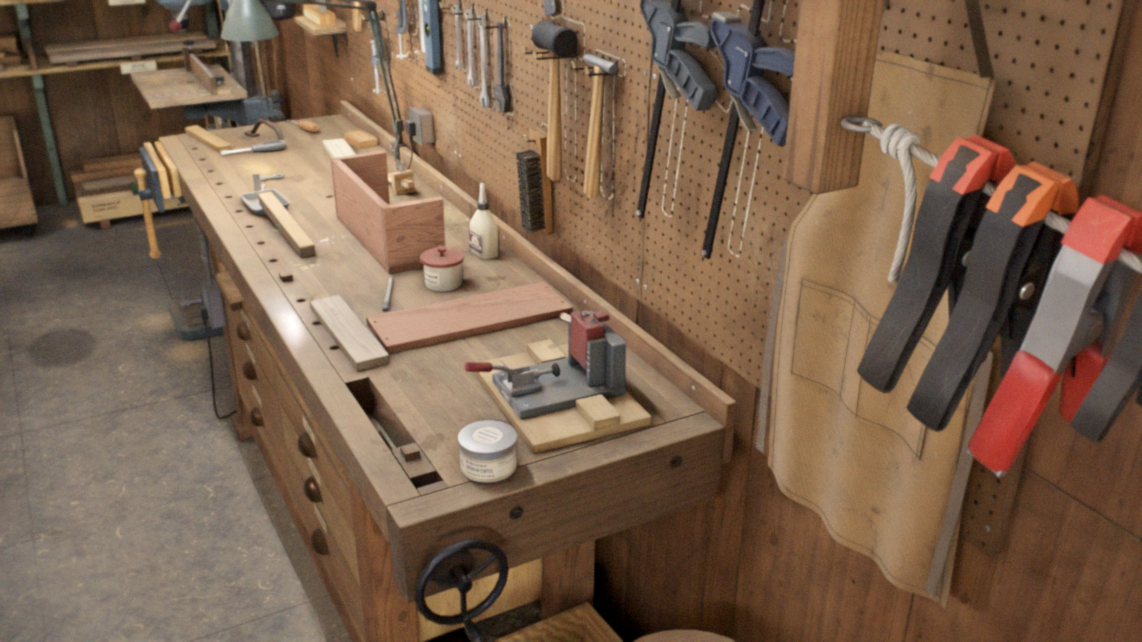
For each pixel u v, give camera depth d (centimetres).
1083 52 108.2
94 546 283.5
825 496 155.1
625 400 182.4
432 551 157.9
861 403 141.1
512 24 227.2
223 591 268.1
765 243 163.5
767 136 157.4
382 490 161.1
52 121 503.0
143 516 295.5
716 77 165.6
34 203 514.0
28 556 279.4
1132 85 106.7
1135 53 105.7
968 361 58.5
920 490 134.4
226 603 264.1
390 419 185.0
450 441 173.5
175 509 298.5
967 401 125.5
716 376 188.8
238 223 260.2
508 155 243.9
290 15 368.8
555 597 234.2
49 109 500.2
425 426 177.5
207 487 308.2
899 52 130.6
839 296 143.5
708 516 201.9
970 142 58.3
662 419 180.3
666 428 177.7
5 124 485.0
